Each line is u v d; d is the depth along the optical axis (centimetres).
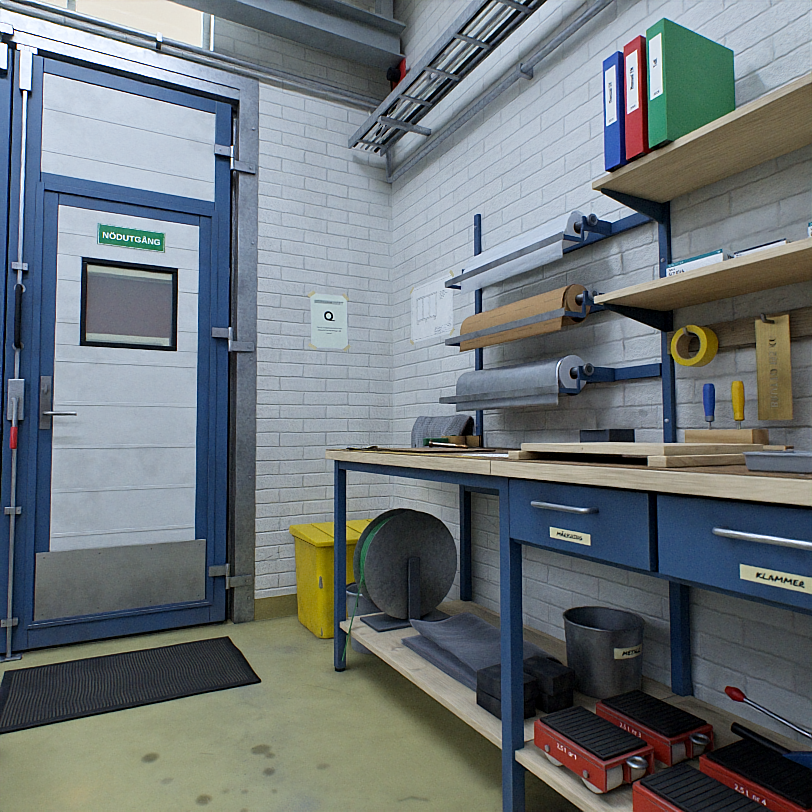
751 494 88.9
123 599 281.2
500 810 152.6
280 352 322.7
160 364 294.2
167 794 159.8
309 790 161.4
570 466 122.2
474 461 152.4
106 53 288.1
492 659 186.6
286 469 321.3
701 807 106.9
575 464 121.1
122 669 243.9
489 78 273.7
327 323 336.2
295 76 327.0
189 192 304.7
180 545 294.2
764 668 158.0
